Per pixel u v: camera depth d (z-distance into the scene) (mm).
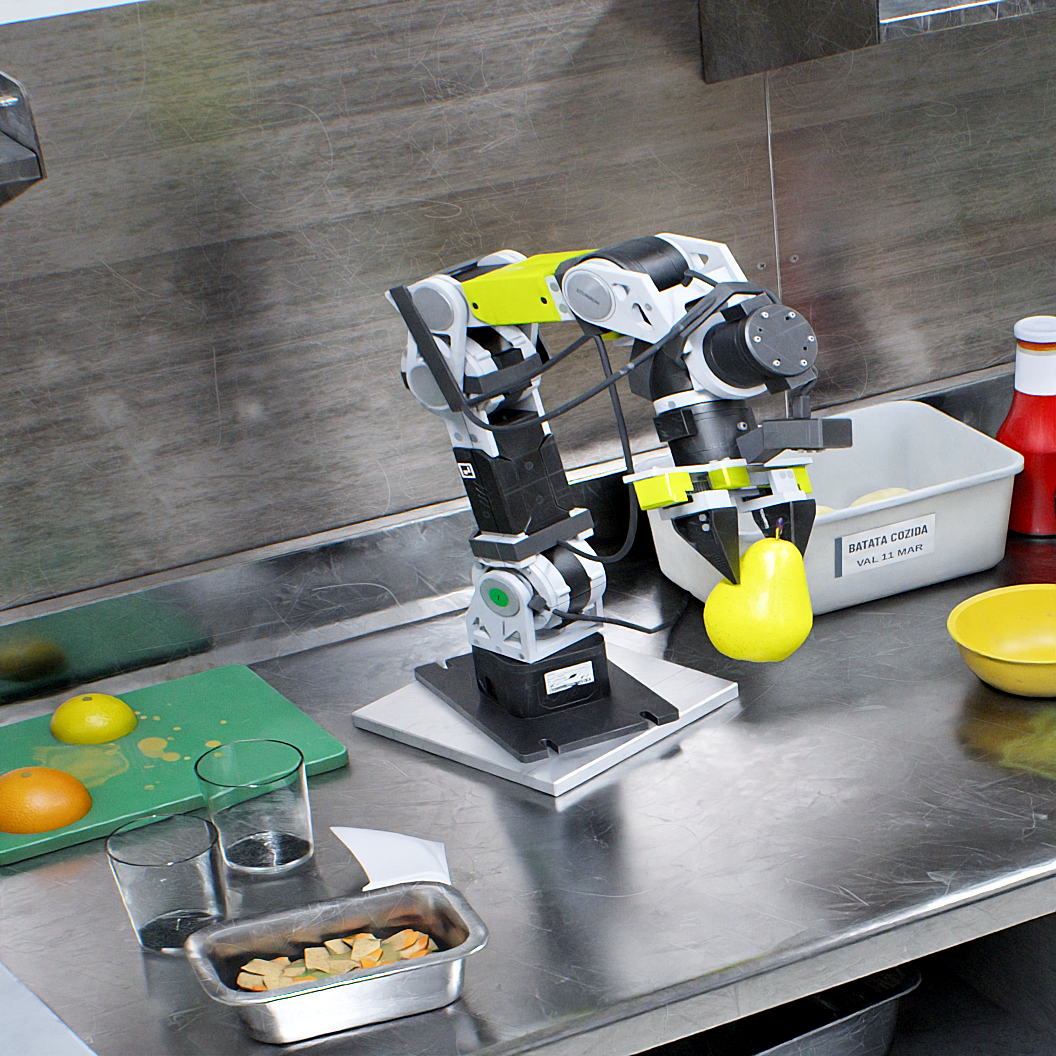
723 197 2380
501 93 2226
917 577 2425
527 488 2124
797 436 1912
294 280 2227
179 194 2140
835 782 2172
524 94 2236
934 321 2564
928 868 2064
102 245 2132
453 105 2211
